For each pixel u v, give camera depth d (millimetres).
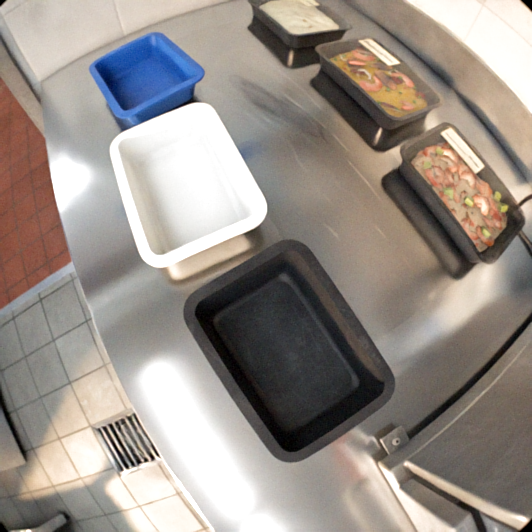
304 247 321
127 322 345
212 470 300
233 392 281
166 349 338
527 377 231
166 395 323
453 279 367
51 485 983
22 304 1226
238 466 303
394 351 342
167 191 390
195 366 334
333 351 340
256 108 433
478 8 306
